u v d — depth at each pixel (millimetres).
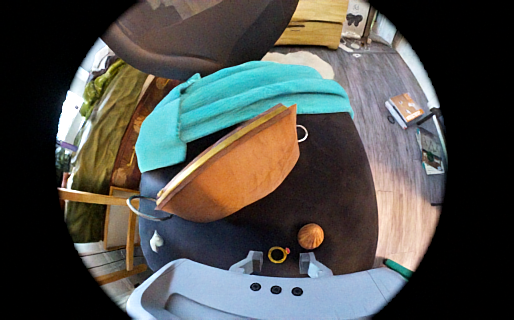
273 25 158
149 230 192
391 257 365
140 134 218
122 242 614
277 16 142
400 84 585
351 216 127
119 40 129
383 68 659
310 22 655
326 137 163
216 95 208
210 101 216
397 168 482
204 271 85
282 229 146
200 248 161
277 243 142
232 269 98
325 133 165
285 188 160
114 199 528
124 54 151
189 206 111
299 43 863
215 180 108
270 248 141
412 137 484
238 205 134
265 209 159
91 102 575
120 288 463
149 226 194
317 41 794
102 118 506
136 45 154
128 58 161
